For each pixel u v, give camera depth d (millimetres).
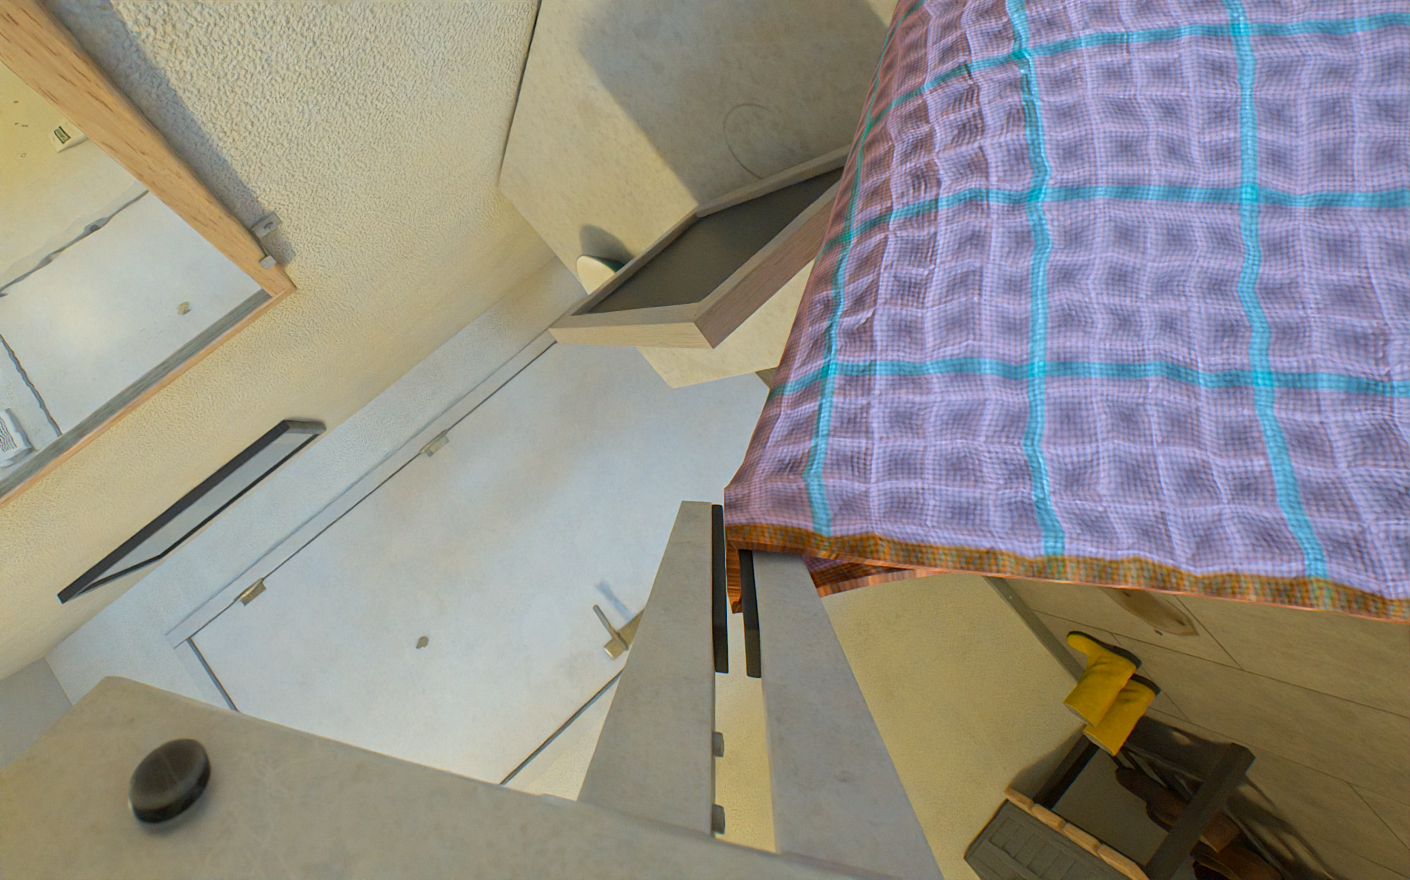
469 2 419
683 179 448
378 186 578
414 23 396
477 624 1785
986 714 1742
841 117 301
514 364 1974
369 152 507
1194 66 104
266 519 1845
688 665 80
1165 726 1617
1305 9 101
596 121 498
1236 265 97
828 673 76
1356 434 85
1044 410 98
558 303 2042
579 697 1739
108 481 760
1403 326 88
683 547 105
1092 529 90
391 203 638
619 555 1844
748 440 1942
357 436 1916
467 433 1929
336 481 1879
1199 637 1342
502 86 580
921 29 138
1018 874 1613
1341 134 96
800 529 99
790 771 64
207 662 1739
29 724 1529
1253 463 88
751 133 361
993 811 1675
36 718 1560
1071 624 1695
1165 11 108
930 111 124
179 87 302
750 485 110
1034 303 102
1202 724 1495
